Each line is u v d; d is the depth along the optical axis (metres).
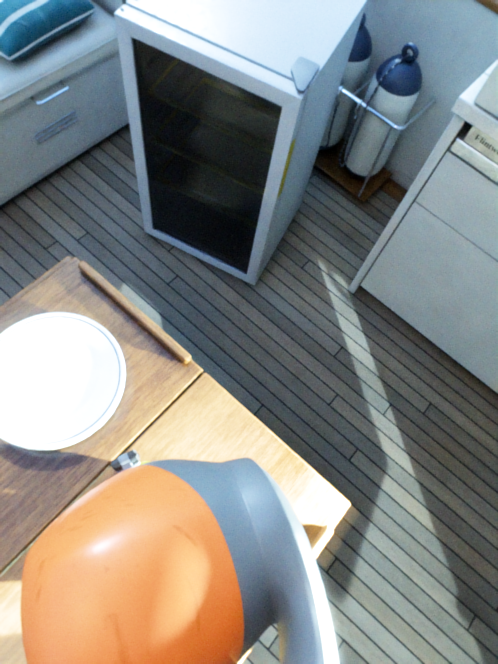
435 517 1.568
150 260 1.818
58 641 0.211
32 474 0.795
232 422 0.879
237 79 1.093
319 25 1.178
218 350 1.705
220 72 1.098
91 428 0.813
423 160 1.993
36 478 0.793
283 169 1.259
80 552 0.226
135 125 1.374
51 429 0.808
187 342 1.701
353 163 1.964
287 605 0.270
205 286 1.805
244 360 1.703
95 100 1.799
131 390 0.876
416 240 1.468
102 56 1.668
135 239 1.847
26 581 0.231
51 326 0.882
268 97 1.096
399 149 2.035
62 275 0.952
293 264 1.901
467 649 1.421
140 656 0.215
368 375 1.746
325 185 2.095
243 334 1.744
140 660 0.215
